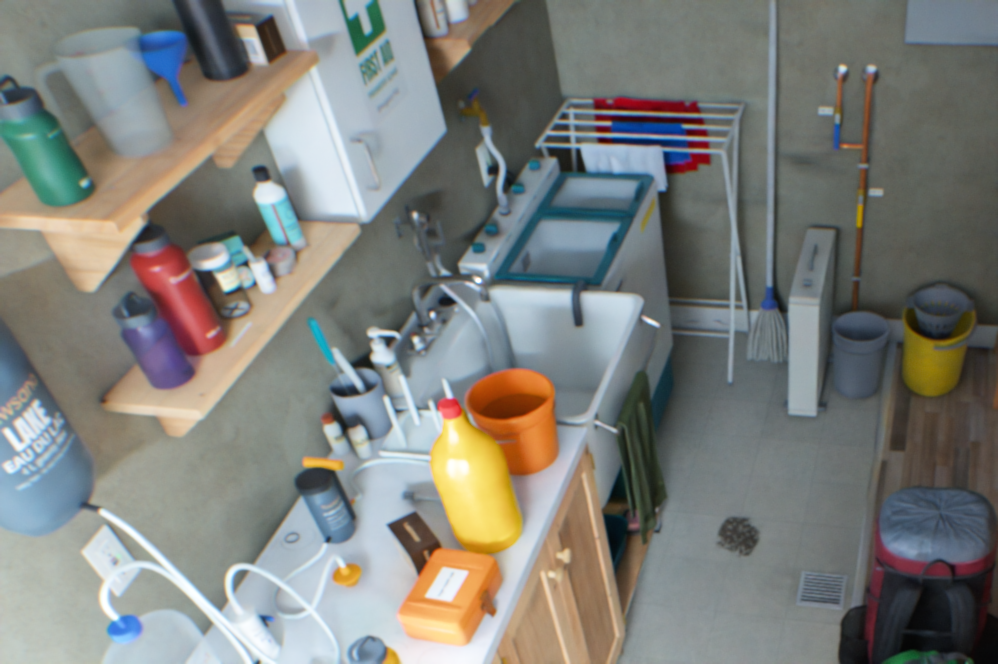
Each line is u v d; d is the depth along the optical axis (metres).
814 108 3.414
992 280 3.792
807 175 3.601
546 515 2.153
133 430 1.738
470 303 2.729
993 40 3.075
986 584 2.542
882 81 3.307
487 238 2.921
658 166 3.258
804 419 3.750
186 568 1.911
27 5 1.444
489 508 1.982
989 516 2.486
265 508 2.131
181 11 1.596
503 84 3.048
